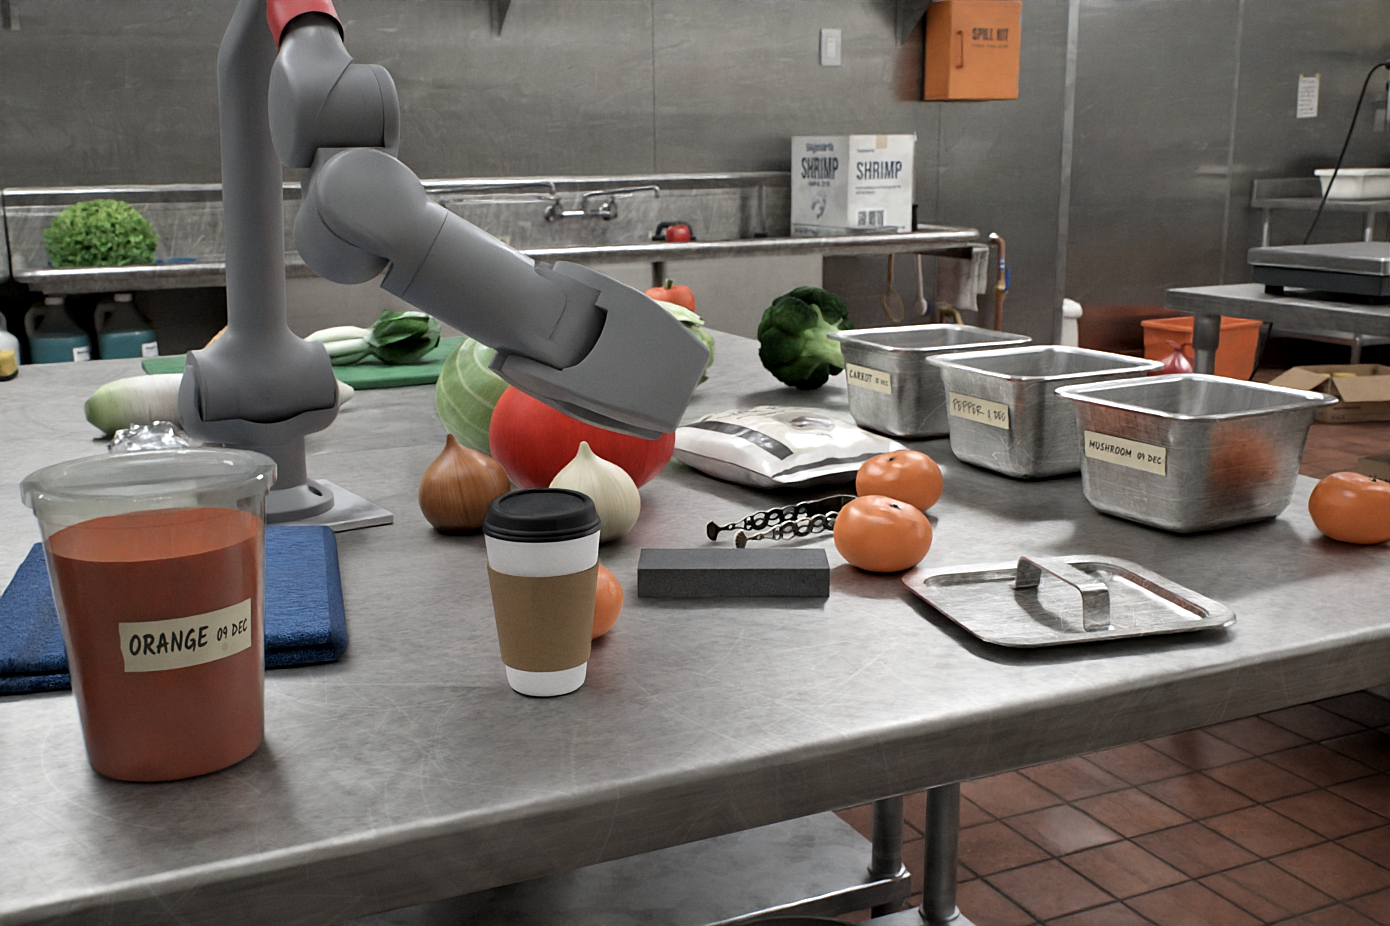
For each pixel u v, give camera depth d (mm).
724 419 1325
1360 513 1056
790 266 4620
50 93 4289
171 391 1542
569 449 1155
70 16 4269
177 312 4565
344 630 861
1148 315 7389
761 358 1769
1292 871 2418
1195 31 7143
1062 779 2777
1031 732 787
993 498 1229
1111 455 1135
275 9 932
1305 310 2627
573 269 938
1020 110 5735
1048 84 5765
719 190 5209
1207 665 837
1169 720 830
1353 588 971
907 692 797
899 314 5475
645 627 910
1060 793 2717
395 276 898
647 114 5085
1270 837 2536
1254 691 854
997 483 1282
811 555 993
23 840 638
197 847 629
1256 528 1124
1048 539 1100
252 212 1094
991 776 2794
